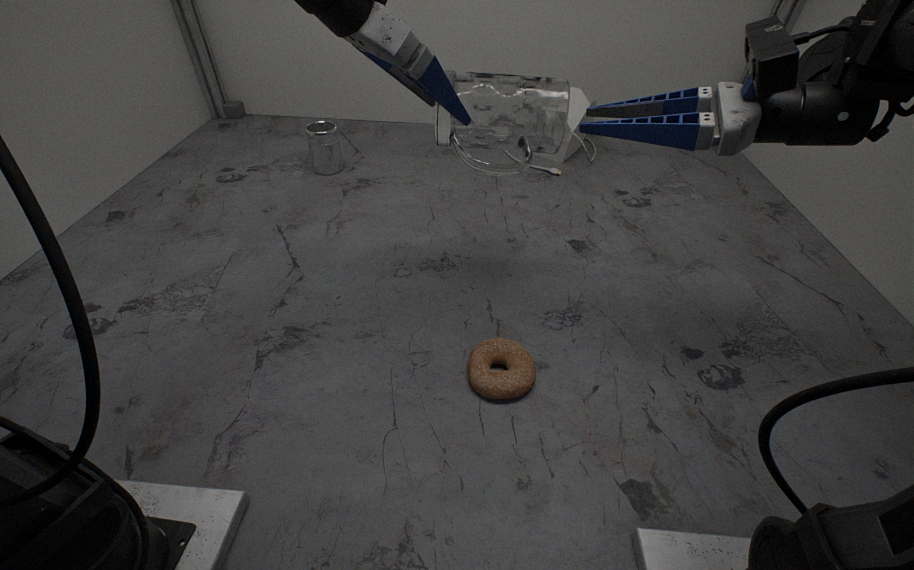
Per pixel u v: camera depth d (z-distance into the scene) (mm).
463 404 509
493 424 490
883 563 209
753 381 543
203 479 437
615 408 509
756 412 510
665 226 802
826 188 789
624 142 1083
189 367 540
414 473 447
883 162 683
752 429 493
